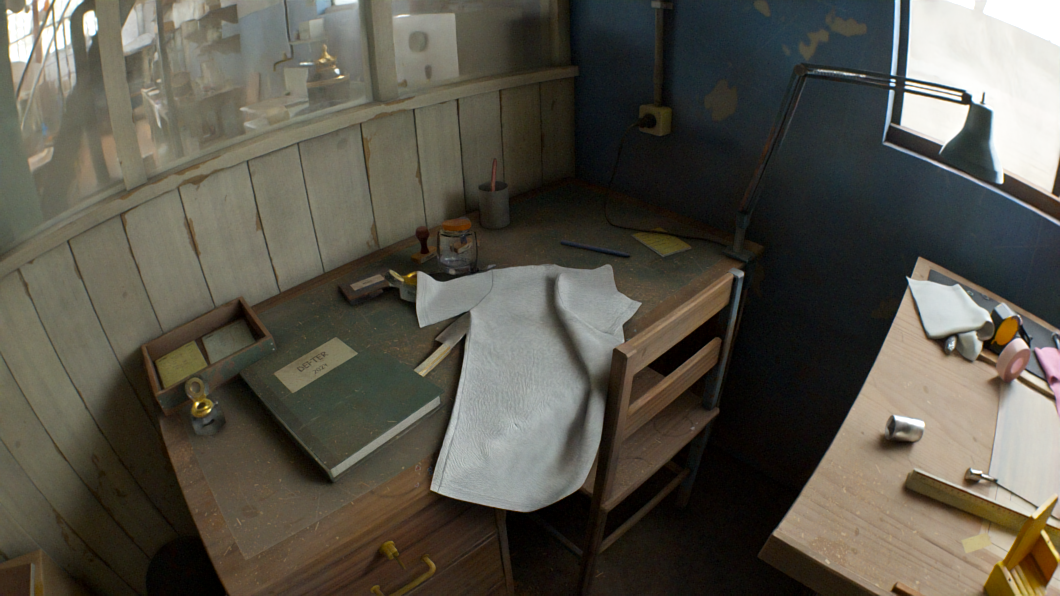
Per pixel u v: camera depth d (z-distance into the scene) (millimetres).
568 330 934
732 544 1327
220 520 606
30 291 667
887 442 498
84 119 2282
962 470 434
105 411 869
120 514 945
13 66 3798
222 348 919
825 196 1070
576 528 1431
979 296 730
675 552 1330
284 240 1079
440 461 706
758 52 1036
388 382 819
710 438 1665
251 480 674
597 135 1519
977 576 313
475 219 1380
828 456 497
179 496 1073
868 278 1056
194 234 920
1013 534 334
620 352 807
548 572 1308
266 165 980
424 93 1165
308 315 1034
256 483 670
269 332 904
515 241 1267
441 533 777
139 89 9093
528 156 1488
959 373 574
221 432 752
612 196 1485
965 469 434
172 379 837
